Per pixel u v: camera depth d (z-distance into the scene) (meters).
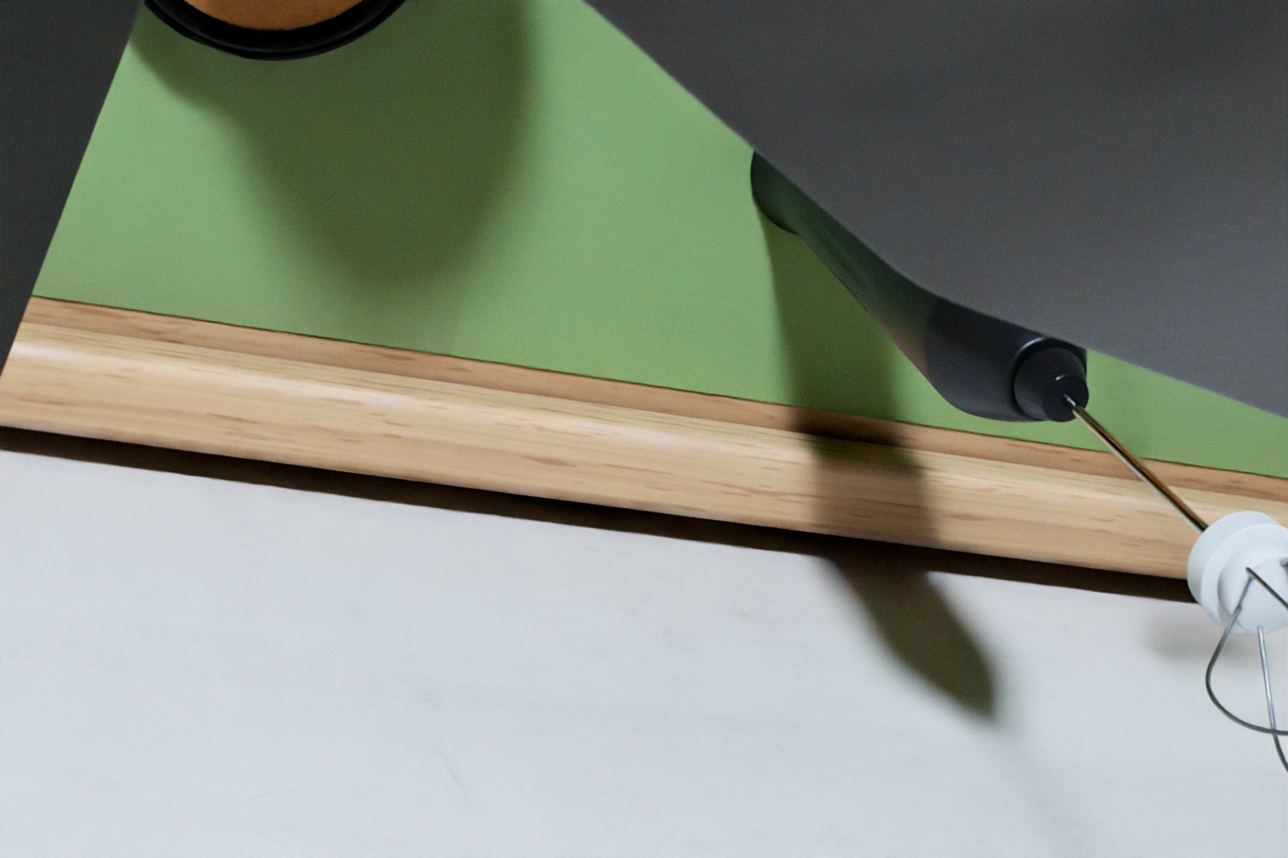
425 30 0.484
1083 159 0.054
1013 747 0.464
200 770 0.380
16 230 0.115
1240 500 0.566
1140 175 0.055
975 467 0.541
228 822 0.366
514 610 0.471
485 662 0.445
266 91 0.481
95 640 0.414
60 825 0.353
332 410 0.492
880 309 0.431
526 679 0.442
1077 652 0.521
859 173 0.056
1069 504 0.542
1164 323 0.065
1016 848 0.422
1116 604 0.556
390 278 0.503
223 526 0.476
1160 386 0.557
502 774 0.404
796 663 0.479
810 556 0.539
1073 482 0.548
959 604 0.532
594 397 0.525
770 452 0.520
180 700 0.401
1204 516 0.553
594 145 0.502
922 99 0.051
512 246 0.506
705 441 0.516
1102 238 0.059
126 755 0.378
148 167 0.481
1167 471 0.567
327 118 0.486
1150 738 0.484
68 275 0.486
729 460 0.517
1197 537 0.554
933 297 0.406
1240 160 0.054
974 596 0.539
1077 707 0.491
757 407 0.535
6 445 0.488
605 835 0.392
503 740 0.416
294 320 0.501
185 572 0.451
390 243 0.500
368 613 0.453
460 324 0.510
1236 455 0.569
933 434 0.548
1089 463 0.561
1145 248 0.059
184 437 0.486
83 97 0.120
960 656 0.503
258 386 0.486
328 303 0.501
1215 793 0.465
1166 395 0.558
